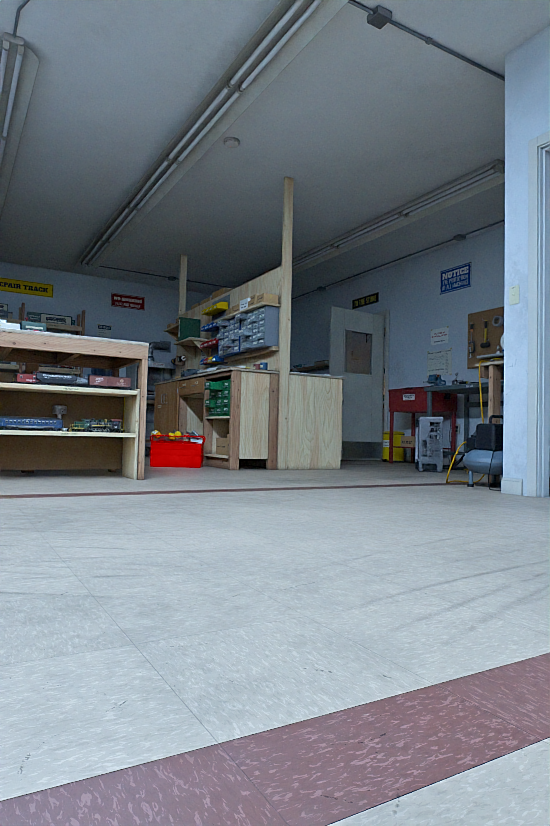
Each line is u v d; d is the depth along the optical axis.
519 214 3.413
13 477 3.658
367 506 2.603
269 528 1.921
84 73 3.841
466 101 4.053
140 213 6.116
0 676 0.717
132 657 0.791
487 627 0.955
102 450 3.940
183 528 1.876
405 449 7.613
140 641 0.852
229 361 6.138
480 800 0.493
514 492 3.349
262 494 3.014
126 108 4.252
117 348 3.669
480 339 6.576
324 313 9.413
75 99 4.148
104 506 2.371
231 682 0.719
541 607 1.077
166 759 0.545
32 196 5.907
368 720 0.630
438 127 4.405
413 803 0.487
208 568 1.328
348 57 3.615
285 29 3.312
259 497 2.866
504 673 0.766
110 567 1.312
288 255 5.302
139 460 3.725
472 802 0.490
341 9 3.205
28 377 3.544
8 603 1.019
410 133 4.505
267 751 0.563
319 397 5.455
